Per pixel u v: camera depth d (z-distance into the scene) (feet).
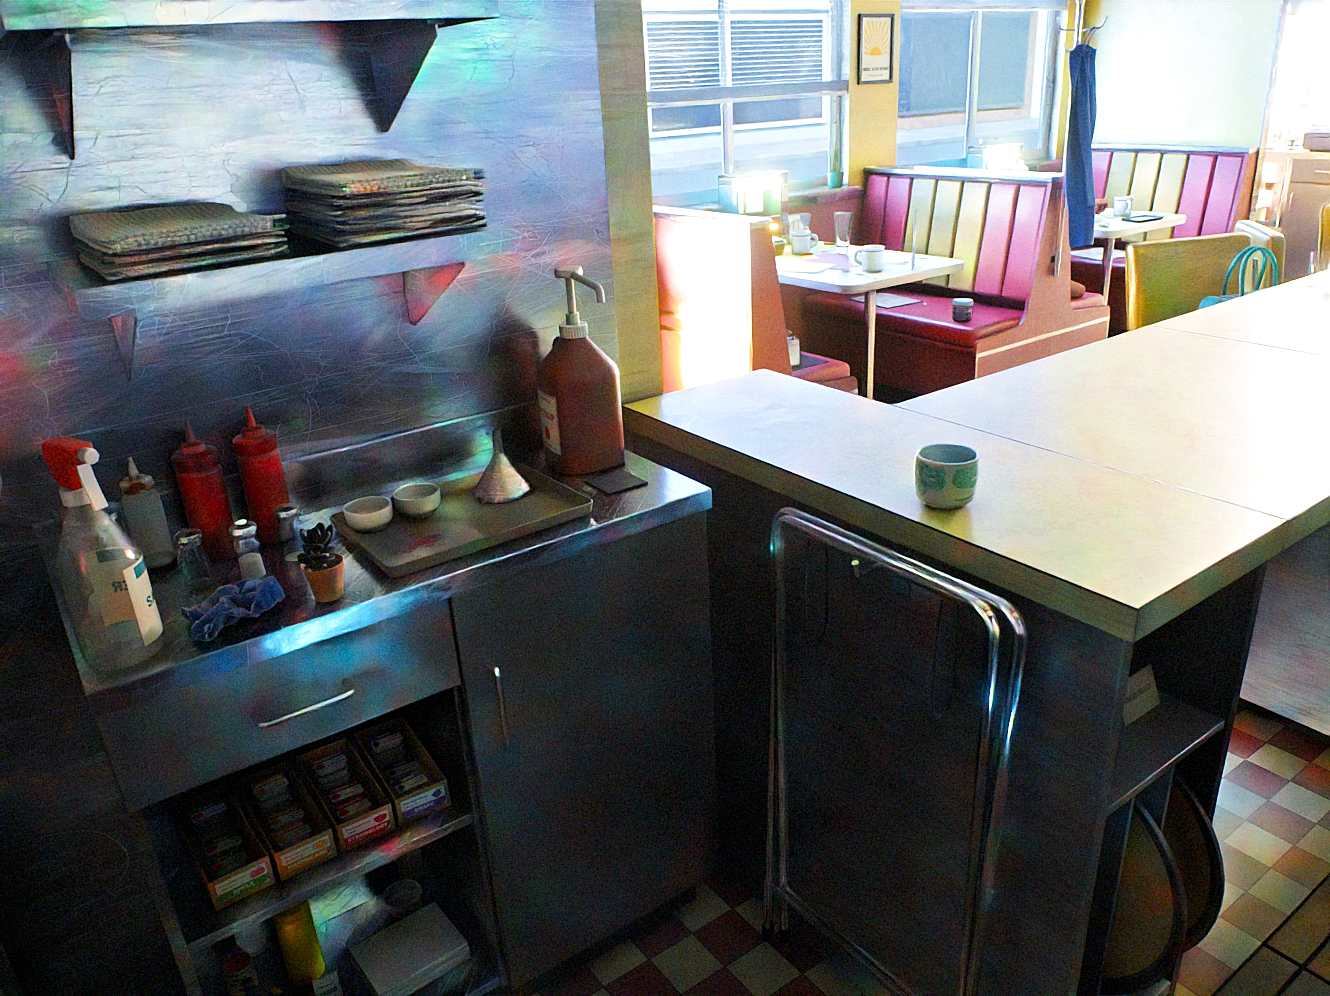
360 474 5.243
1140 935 4.735
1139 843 4.659
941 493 4.395
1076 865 4.147
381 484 5.329
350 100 4.720
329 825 4.924
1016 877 4.456
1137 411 5.552
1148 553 3.960
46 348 4.280
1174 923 4.577
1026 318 14.363
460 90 5.014
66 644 4.677
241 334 4.741
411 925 5.713
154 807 5.109
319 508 5.164
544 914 5.433
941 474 4.359
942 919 4.961
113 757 3.814
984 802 4.230
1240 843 6.640
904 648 4.664
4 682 4.563
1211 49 17.066
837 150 15.916
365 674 4.358
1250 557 4.041
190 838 4.952
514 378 5.677
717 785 6.471
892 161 16.874
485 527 4.836
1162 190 18.072
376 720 5.740
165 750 3.928
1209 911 4.777
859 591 4.818
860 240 16.840
